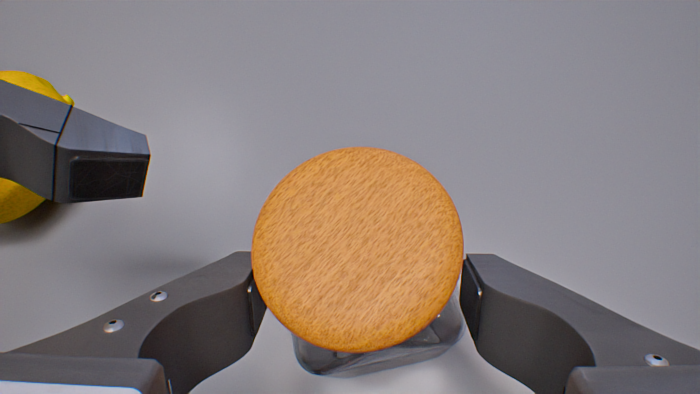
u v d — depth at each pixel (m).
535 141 0.228
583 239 0.203
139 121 0.267
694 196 0.205
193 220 0.232
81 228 0.238
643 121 0.226
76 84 0.289
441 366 0.186
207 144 0.253
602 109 0.232
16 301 0.224
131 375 0.058
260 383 0.192
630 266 0.194
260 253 0.110
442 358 0.187
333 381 0.189
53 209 0.246
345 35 0.278
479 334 0.110
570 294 0.099
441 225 0.107
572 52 0.251
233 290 0.105
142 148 0.116
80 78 0.291
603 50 0.249
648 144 0.220
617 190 0.211
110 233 0.235
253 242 0.113
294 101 0.259
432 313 0.100
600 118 0.230
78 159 0.106
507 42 0.260
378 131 0.243
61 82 0.292
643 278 0.191
